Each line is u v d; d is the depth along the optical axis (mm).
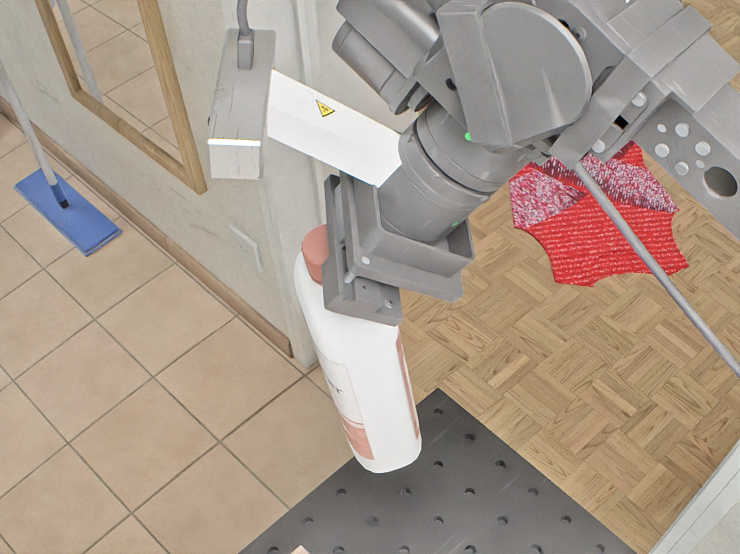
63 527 1722
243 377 1877
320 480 1780
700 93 285
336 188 447
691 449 1834
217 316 1943
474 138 339
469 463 985
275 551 949
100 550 1704
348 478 974
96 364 1884
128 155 1751
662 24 284
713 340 346
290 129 374
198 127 1382
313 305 502
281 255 1517
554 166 2156
